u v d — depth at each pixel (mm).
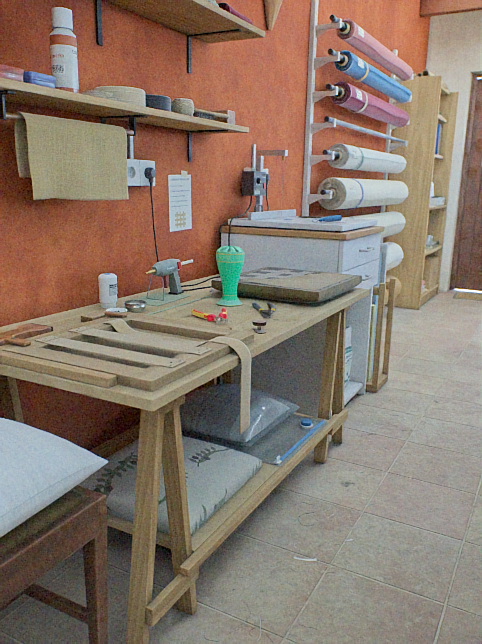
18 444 961
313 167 3377
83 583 1510
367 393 2927
